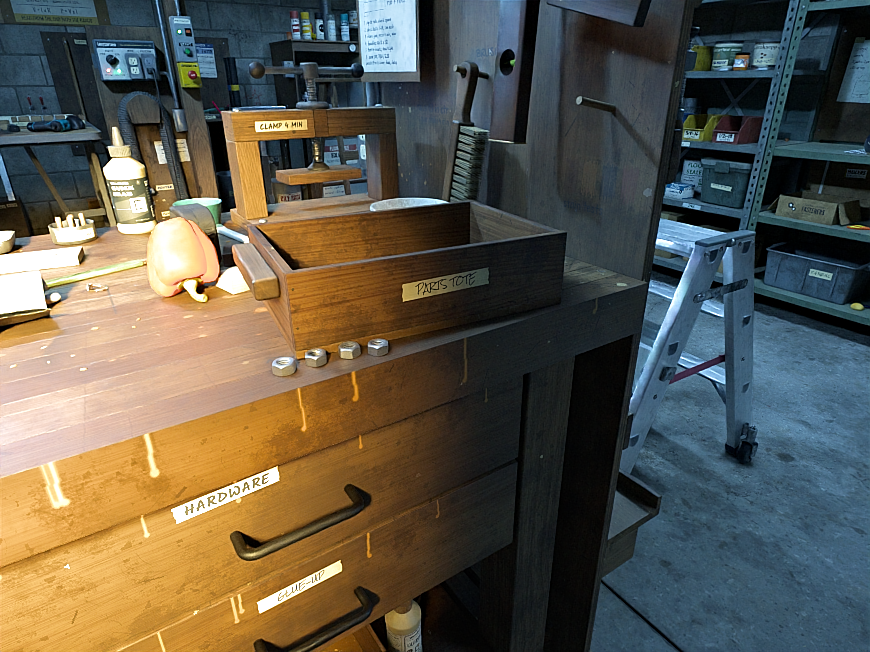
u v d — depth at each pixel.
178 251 0.630
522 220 0.660
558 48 0.733
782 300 2.735
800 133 2.904
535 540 0.878
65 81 4.022
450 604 1.091
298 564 0.608
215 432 0.436
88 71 4.076
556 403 0.782
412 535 0.697
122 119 2.584
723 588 1.316
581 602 0.981
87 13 3.969
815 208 2.567
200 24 4.385
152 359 0.514
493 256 0.570
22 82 3.906
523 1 0.680
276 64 4.688
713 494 1.615
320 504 0.594
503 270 0.582
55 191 2.916
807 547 1.430
